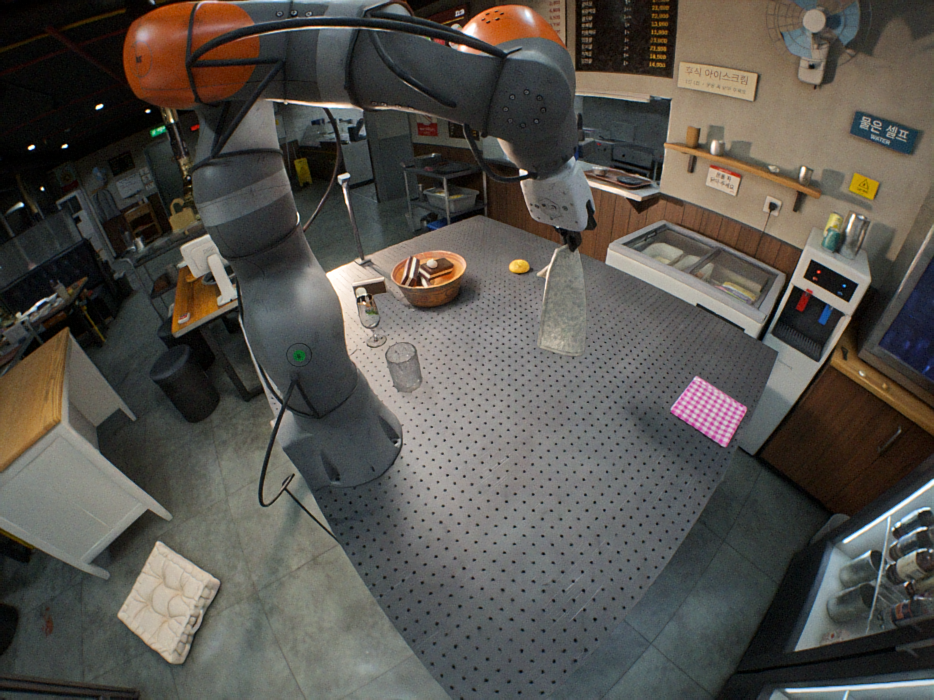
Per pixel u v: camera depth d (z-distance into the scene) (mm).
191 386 1843
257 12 207
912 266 676
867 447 947
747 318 1159
